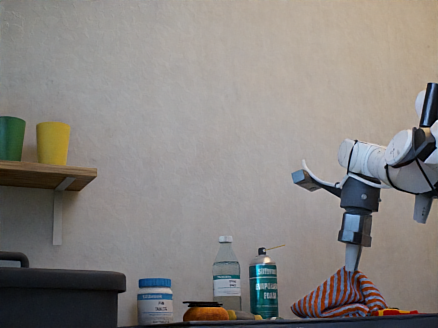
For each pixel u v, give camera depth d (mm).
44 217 1436
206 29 1734
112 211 1508
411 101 1996
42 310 988
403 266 1833
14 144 1333
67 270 1008
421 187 1260
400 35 2045
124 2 1648
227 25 1766
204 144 1651
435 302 1855
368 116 1905
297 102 1805
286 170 1737
